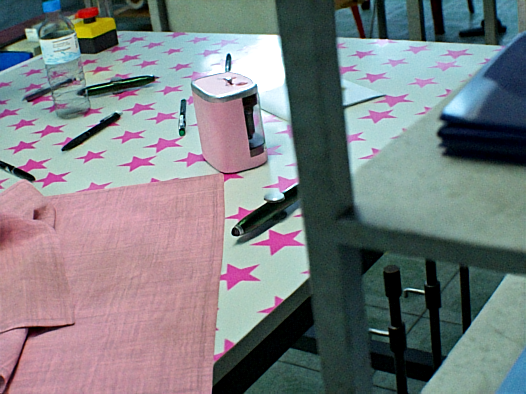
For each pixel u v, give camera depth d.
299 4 0.339
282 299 0.782
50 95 1.478
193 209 0.977
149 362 0.717
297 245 0.870
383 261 2.516
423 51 1.411
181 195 1.016
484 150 0.410
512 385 0.495
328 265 0.386
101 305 0.812
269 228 0.912
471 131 0.407
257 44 1.585
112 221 0.977
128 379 0.699
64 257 0.912
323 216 0.376
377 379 2.022
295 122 0.364
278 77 1.384
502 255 0.334
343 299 0.390
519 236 0.338
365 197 0.389
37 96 1.473
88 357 0.735
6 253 0.925
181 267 0.859
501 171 0.394
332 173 0.366
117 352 0.737
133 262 0.882
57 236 0.945
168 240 0.916
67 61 1.301
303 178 0.374
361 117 1.171
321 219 0.378
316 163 0.367
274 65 1.448
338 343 0.402
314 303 0.400
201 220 0.948
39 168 1.166
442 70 1.309
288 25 0.346
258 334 0.755
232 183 1.031
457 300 2.275
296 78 0.355
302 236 0.886
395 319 0.716
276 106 1.244
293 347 1.865
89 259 0.901
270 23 2.924
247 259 0.858
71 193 1.068
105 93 1.439
